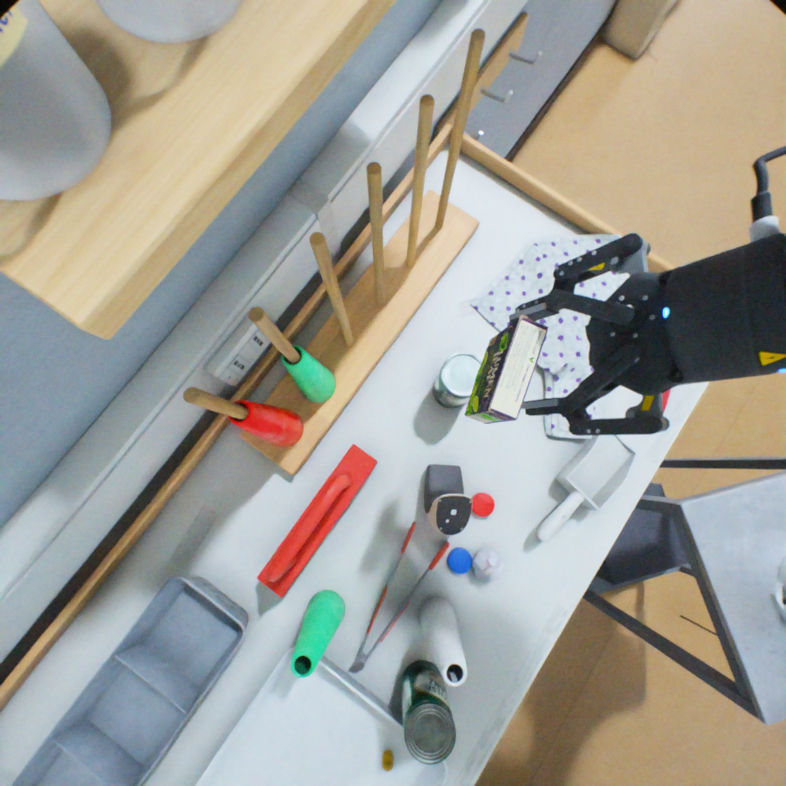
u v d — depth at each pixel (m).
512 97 1.205
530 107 1.481
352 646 0.599
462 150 0.722
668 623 1.428
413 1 0.542
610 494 0.600
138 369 0.505
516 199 0.717
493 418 0.315
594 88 1.757
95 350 0.430
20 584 0.478
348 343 0.624
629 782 1.350
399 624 0.605
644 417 0.239
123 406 0.497
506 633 0.606
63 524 0.483
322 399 0.613
